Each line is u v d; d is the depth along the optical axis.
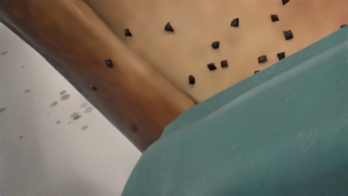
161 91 0.102
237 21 0.096
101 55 0.103
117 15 0.099
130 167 0.233
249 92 0.076
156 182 0.082
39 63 0.226
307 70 0.069
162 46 0.099
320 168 0.062
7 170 0.213
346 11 0.096
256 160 0.067
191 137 0.080
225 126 0.075
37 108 0.222
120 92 0.105
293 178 0.064
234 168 0.069
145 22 0.098
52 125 0.223
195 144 0.079
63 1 0.100
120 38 0.100
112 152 0.231
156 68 0.101
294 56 0.075
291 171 0.063
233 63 0.098
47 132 0.222
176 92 0.102
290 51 0.097
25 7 0.103
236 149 0.071
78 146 0.226
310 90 0.066
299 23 0.096
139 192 0.084
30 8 0.103
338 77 0.064
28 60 0.224
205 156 0.075
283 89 0.070
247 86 0.079
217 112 0.079
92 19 0.100
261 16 0.096
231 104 0.077
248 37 0.097
